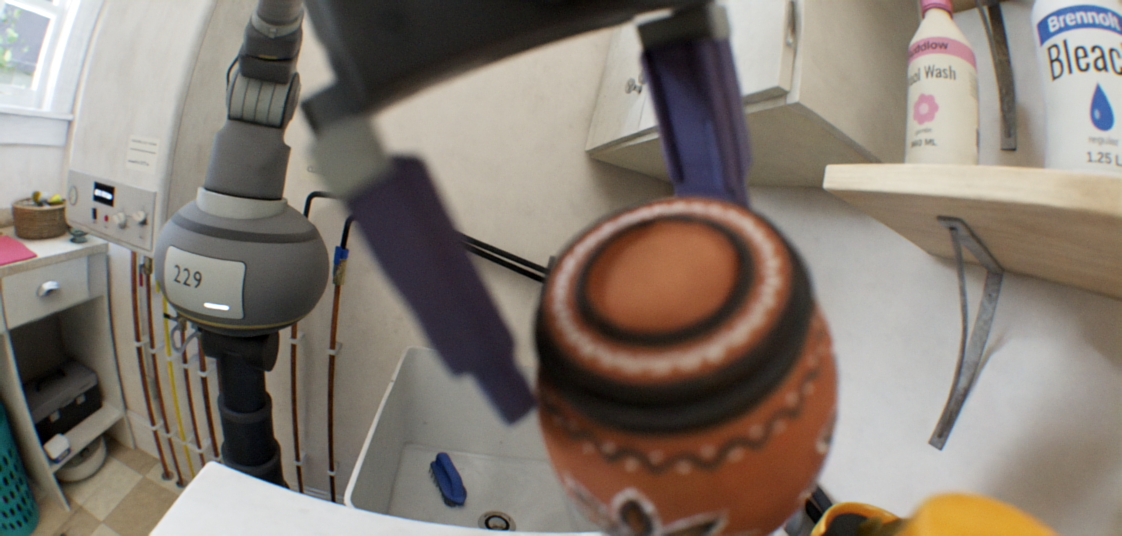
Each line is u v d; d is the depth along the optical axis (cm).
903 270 34.8
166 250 36.3
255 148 44.0
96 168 44.3
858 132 29.9
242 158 42.5
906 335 32.6
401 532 27.4
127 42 41.1
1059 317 12.5
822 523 20.7
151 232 50.5
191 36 46.1
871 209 24.9
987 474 15.9
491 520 73.6
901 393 31.0
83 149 42.1
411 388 92.1
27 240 39.8
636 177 100.6
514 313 100.8
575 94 94.0
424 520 68.2
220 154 40.8
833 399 7.6
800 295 6.8
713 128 10.2
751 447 6.5
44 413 39.1
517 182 95.3
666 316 7.9
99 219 45.9
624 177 100.0
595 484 8.3
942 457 22.4
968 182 12.7
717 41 9.0
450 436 95.8
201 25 46.9
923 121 18.9
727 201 9.6
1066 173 6.0
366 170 5.5
